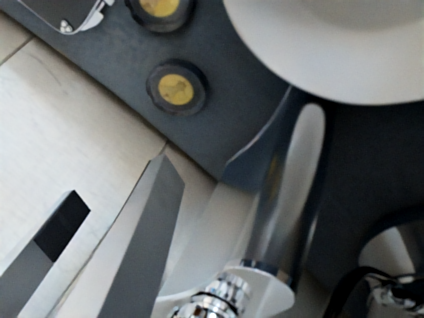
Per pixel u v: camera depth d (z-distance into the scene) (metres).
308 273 0.223
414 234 0.111
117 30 0.176
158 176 0.089
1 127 0.213
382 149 0.113
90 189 0.210
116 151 0.223
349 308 0.194
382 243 0.126
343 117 0.119
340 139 0.127
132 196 0.088
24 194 0.201
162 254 0.076
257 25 0.107
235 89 0.153
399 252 0.116
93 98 0.234
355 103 0.094
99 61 0.204
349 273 0.113
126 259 0.067
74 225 0.128
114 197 0.211
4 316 0.103
